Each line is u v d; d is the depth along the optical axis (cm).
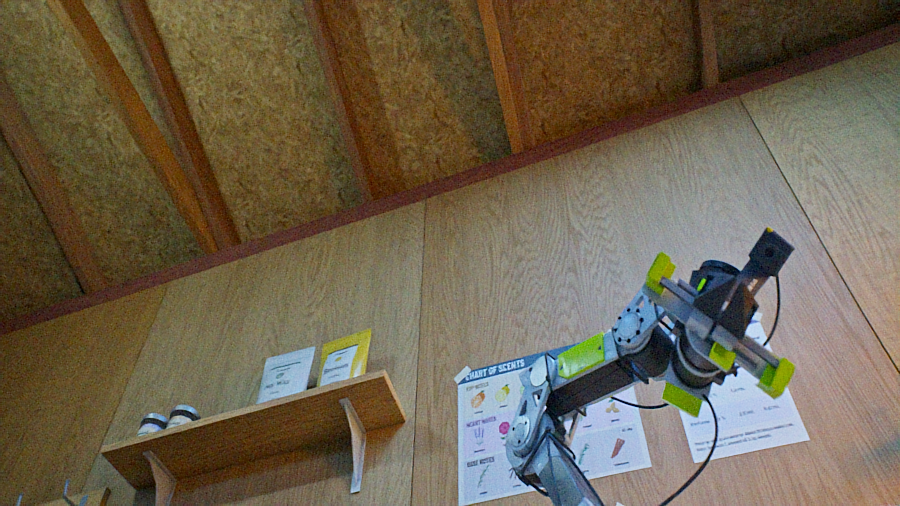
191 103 224.7
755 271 73.4
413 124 219.6
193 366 193.9
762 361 65.4
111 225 245.4
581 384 85.5
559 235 175.7
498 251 180.0
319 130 223.7
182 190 220.2
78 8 188.0
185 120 223.5
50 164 237.9
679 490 68.7
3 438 203.0
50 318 240.8
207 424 153.2
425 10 205.7
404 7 206.0
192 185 226.1
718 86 193.3
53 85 227.2
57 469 185.1
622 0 199.2
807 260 143.5
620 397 137.2
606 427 133.8
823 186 155.3
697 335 67.5
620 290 156.0
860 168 155.0
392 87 215.7
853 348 127.0
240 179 233.3
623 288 156.1
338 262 202.5
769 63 201.9
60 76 225.8
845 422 118.6
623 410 135.0
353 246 205.2
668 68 205.2
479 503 132.8
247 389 179.2
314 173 229.7
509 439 87.2
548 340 153.7
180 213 222.1
